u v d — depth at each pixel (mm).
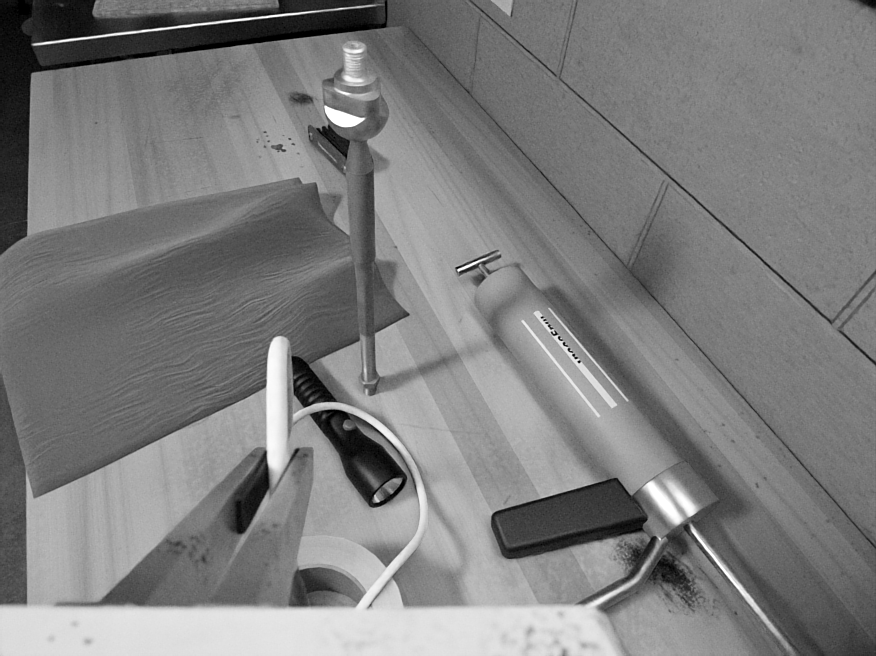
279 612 74
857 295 412
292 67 884
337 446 451
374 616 73
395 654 67
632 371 546
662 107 533
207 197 666
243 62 884
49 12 959
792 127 422
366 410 498
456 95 861
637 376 543
